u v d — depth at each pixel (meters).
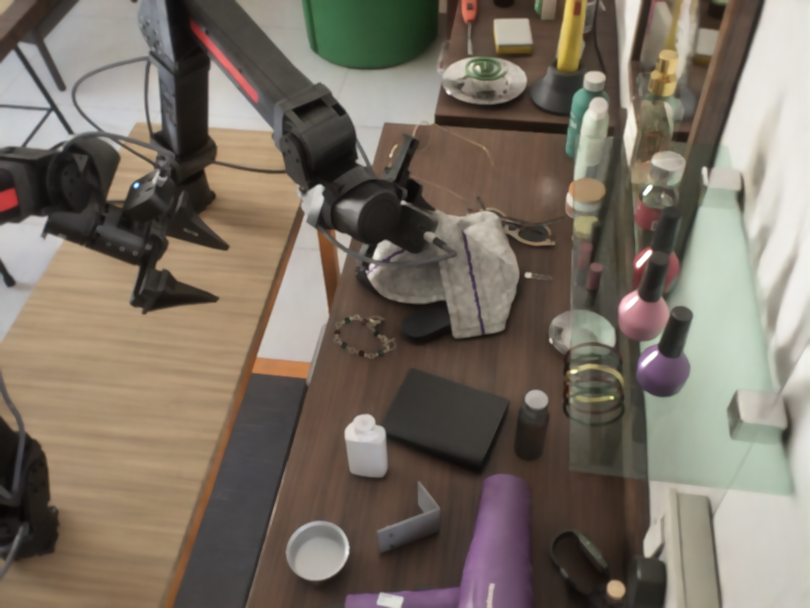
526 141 1.340
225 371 1.053
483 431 0.937
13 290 2.244
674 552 0.582
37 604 0.852
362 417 0.867
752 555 0.509
